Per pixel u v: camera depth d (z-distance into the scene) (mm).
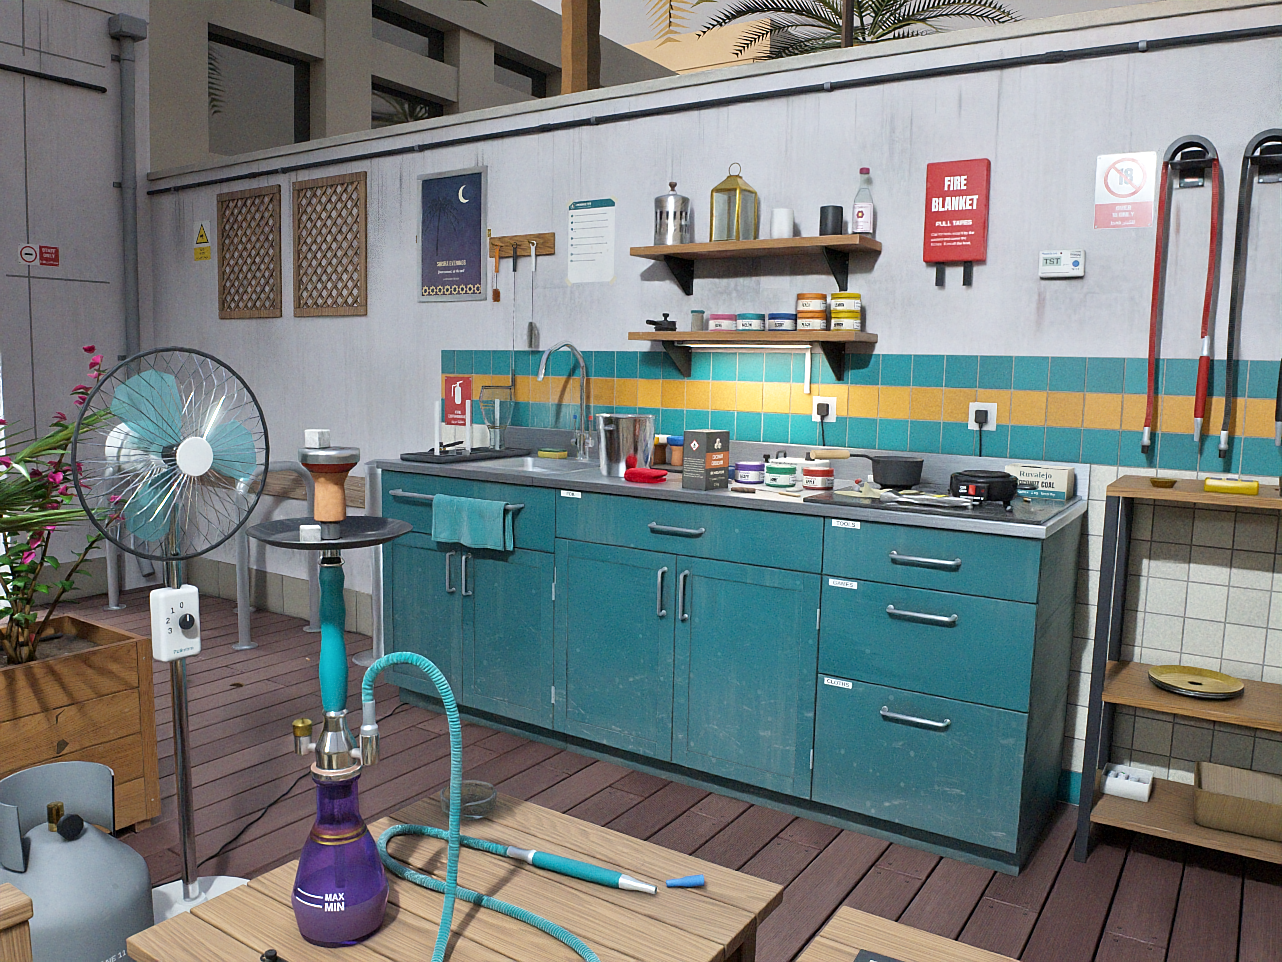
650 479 2895
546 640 3076
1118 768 2626
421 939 1381
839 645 2533
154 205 5123
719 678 2742
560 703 3068
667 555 2798
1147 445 2546
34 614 2302
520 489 3084
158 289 5165
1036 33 2669
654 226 3238
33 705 2265
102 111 4877
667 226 3307
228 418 4909
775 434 3238
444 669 3345
